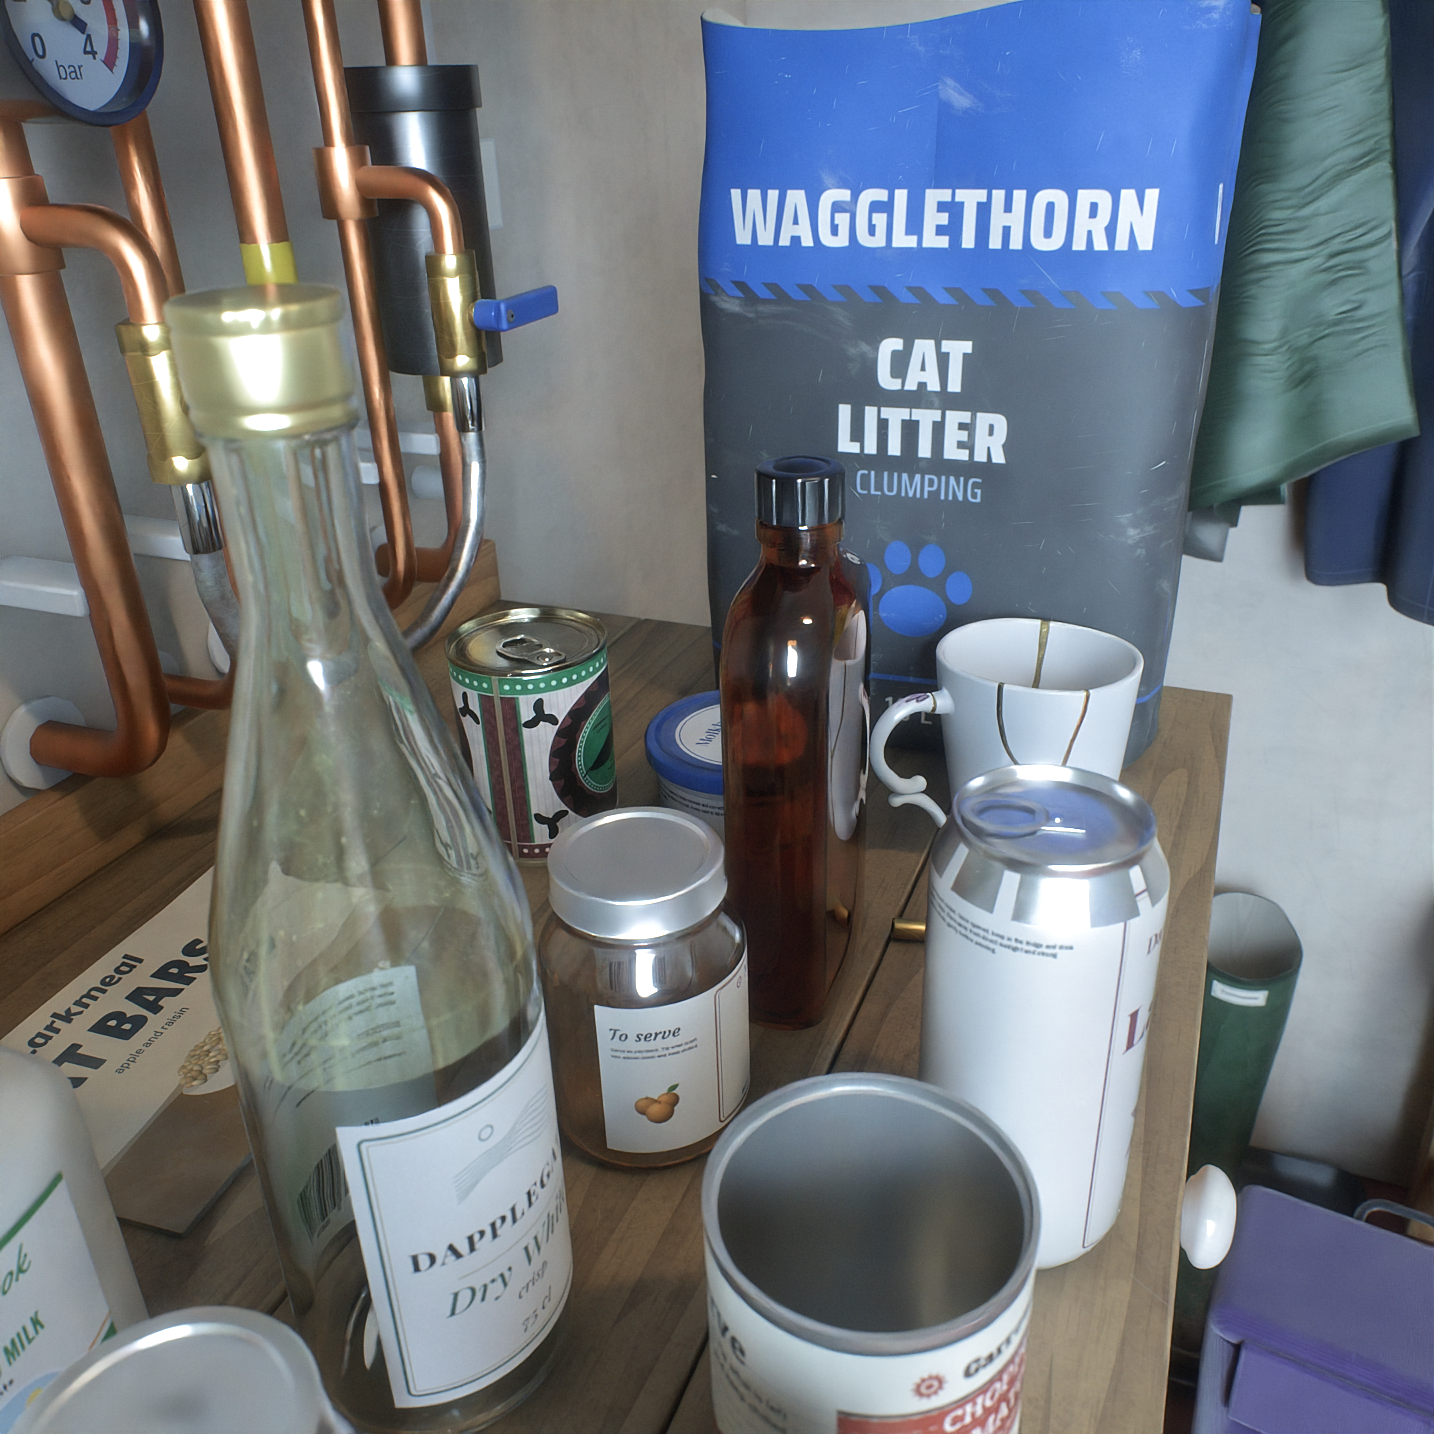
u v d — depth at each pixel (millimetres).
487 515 922
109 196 587
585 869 407
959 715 558
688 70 1124
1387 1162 1503
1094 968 335
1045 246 557
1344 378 1000
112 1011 513
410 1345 328
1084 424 584
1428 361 1039
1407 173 940
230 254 659
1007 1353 271
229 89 547
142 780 628
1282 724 1325
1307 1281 991
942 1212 328
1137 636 625
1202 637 1316
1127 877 333
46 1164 308
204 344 238
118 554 519
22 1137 301
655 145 1085
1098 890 330
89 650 612
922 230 576
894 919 542
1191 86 521
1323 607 1260
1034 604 630
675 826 428
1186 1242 513
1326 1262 1006
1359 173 943
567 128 949
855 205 582
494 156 864
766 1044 490
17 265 463
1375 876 1358
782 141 581
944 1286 338
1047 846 341
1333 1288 985
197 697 627
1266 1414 975
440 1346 331
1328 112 933
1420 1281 989
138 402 468
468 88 652
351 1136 296
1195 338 566
